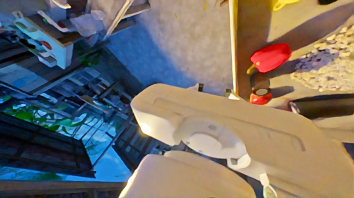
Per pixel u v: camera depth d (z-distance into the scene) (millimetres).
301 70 298
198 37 1044
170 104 104
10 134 2097
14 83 1539
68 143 3139
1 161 1409
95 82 4084
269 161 57
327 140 69
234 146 71
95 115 4448
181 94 118
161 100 110
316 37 233
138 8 866
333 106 304
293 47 263
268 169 59
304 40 245
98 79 3592
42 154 2039
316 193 54
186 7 877
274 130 77
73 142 3549
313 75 287
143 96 104
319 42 238
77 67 2142
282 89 371
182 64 1437
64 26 1149
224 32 918
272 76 347
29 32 643
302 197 53
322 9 199
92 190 1494
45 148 2304
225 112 92
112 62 2187
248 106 100
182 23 995
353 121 365
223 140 72
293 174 53
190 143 98
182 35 1093
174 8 918
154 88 127
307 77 293
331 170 53
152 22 1106
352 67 231
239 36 290
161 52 1408
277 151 61
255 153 60
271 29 252
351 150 568
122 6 617
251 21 254
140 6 885
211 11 833
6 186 955
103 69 2689
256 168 63
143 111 81
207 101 106
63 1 596
